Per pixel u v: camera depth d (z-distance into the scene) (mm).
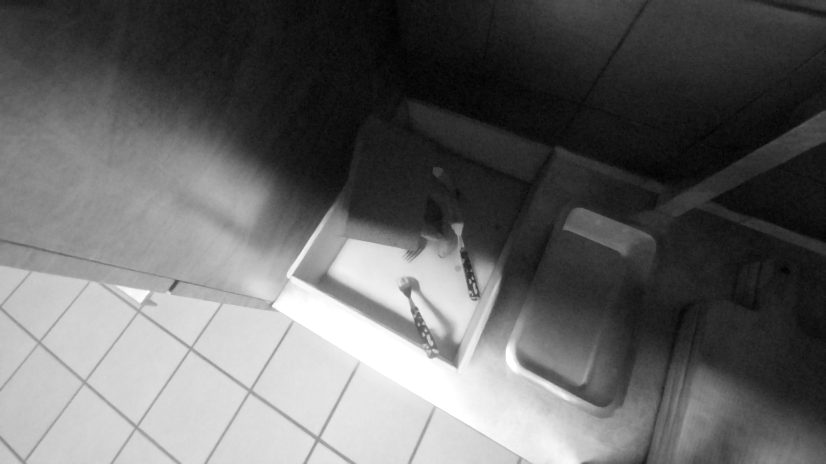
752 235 528
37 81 184
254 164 373
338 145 526
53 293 816
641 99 471
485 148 558
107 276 273
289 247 524
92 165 227
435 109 532
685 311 486
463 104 669
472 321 477
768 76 369
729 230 535
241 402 683
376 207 442
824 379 400
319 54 392
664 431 420
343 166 573
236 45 288
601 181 588
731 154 422
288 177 442
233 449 651
